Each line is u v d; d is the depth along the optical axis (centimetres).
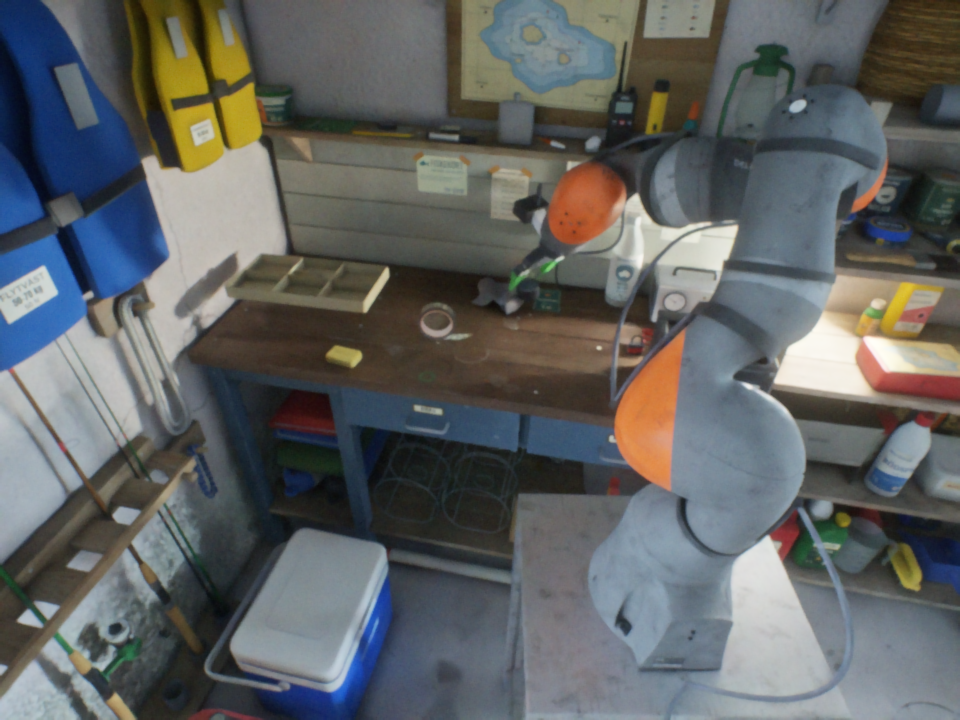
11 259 82.5
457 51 142.7
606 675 85.2
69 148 89.1
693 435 68.6
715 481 68.2
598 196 96.5
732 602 94.2
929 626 177.3
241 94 131.5
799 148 67.9
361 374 136.8
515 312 161.3
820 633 174.6
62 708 122.0
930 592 173.6
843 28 125.8
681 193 85.5
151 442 130.8
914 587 171.0
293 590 145.4
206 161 123.4
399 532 176.8
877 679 164.0
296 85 157.5
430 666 163.8
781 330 70.2
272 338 148.0
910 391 133.2
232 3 144.6
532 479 195.5
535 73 142.1
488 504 186.4
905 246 126.2
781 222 70.0
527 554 101.6
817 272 69.1
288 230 187.2
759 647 89.2
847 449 151.0
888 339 142.1
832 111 67.0
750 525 71.3
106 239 98.5
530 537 104.5
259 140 163.9
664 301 151.8
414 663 164.3
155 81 108.4
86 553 122.6
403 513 182.7
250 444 166.7
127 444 128.5
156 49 106.6
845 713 81.8
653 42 133.2
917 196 133.4
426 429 137.4
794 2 124.9
